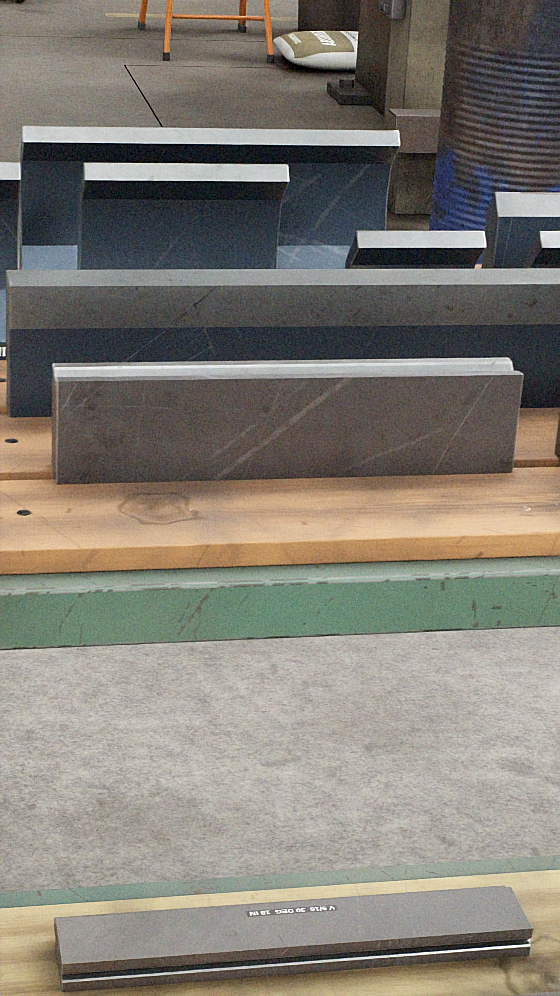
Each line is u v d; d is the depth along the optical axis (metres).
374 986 1.793
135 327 1.295
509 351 1.361
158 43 7.433
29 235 1.530
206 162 1.532
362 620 1.154
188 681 2.740
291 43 7.111
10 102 6.281
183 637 1.135
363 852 2.364
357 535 1.158
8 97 6.352
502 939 1.836
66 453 1.197
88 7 8.127
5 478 1.221
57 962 1.799
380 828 2.415
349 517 1.183
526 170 4.069
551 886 1.960
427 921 1.839
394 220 5.171
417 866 2.001
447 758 2.583
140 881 2.280
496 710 2.713
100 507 1.175
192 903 1.898
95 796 2.446
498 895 1.885
